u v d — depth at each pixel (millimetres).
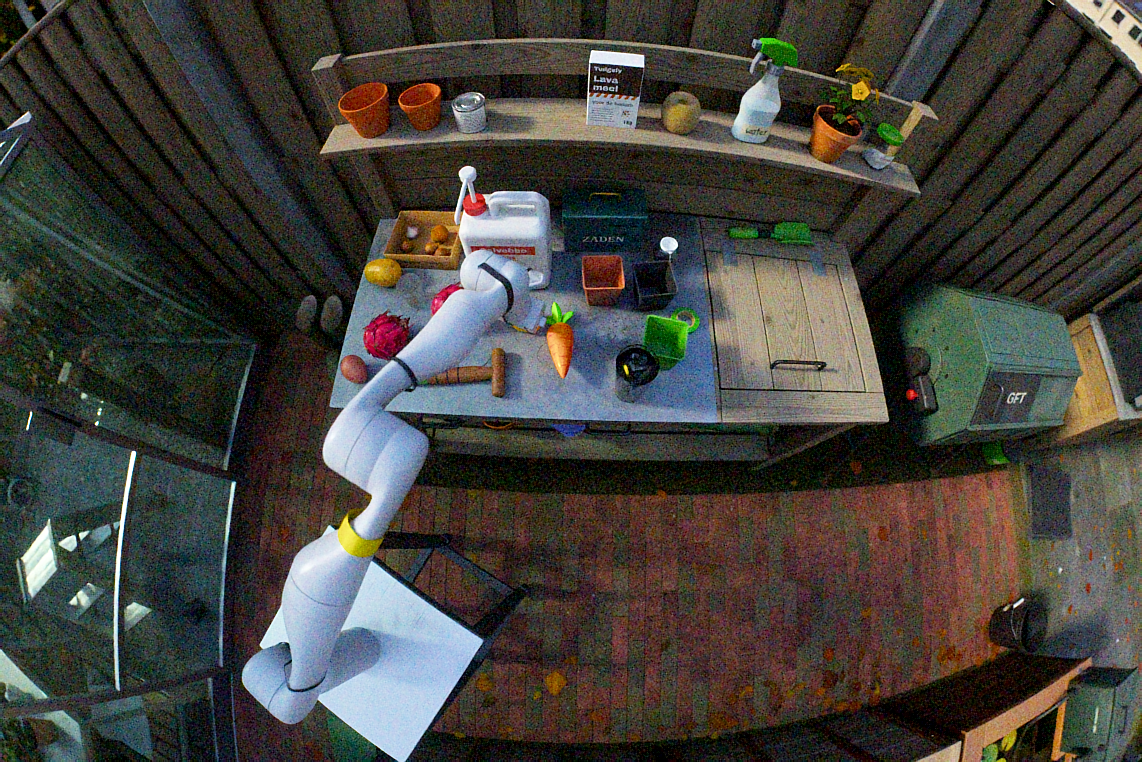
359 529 427
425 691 681
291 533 1601
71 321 1775
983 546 1688
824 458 1856
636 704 1437
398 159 977
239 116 802
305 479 1697
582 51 728
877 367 1035
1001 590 1588
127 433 1670
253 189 1084
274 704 389
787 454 1495
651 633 1554
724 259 1129
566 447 1586
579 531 1702
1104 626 1415
